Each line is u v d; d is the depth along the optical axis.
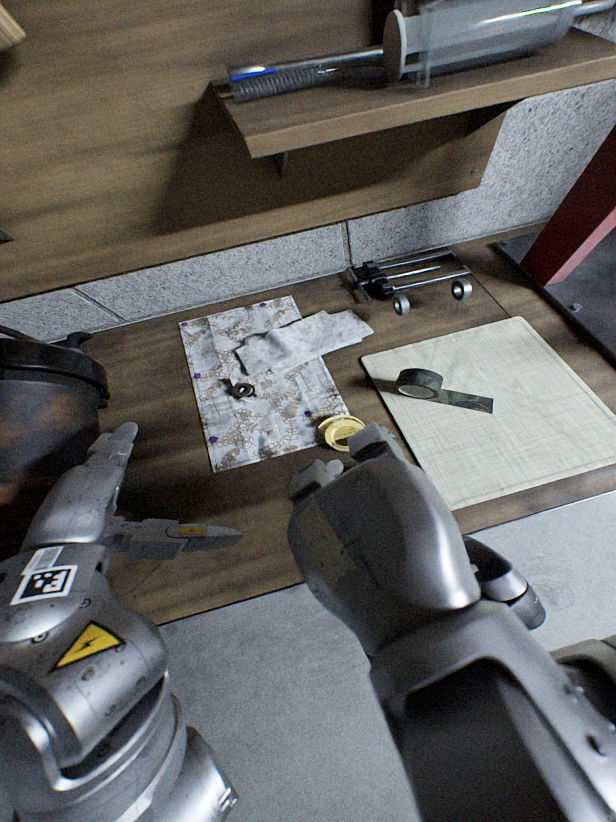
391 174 0.388
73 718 0.112
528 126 0.391
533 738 0.068
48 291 0.436
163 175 0.321
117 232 0.365
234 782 0.877
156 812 0.136
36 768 0.109
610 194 0.341
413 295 0.514
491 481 0.367
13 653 0.125
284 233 0.430
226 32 0.238
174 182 0.330
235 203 0.370
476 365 0.440
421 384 0.365
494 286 0.510
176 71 0.251
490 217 0.530
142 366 0.490
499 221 0.545
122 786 0.127
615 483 0.360
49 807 0.113
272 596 1.075
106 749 0.131
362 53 0.241
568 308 0.465
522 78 0.223
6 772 0.110
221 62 0.253
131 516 0.385
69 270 0.396
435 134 0.356
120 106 0.262
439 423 0.405
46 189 0.305
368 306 0.511
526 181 0.475
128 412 0.454
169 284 0.481
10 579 0.146
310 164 0.350
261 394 0.448
